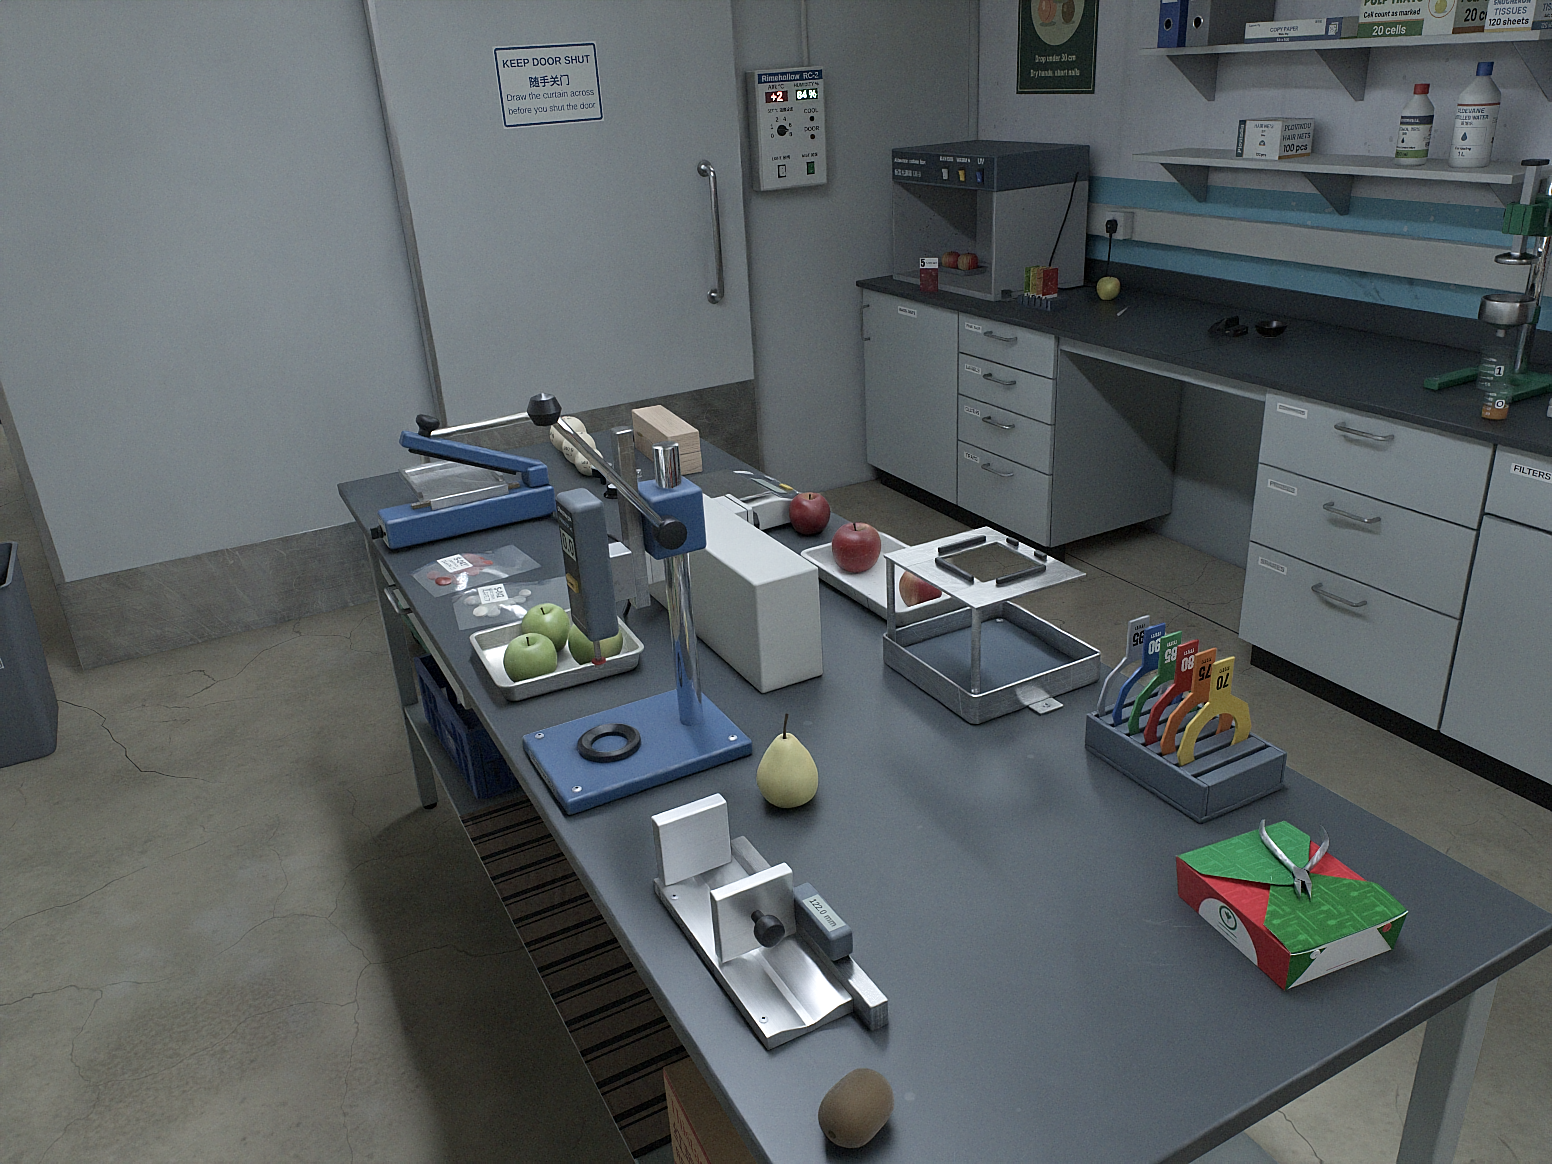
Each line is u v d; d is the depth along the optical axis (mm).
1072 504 3930
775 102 4133
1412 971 1097
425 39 3540
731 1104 1004
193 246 3500
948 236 4577
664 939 1196
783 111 4158
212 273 3548
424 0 3504
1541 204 2586
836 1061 1039
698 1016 1097
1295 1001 1072
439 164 3675
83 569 3650
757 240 4357
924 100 4493
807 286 4520
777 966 1138
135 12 3247
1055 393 3736
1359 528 2850
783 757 1361
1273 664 3278
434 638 1874
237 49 3388
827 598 1920
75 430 3514
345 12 3485
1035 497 3926
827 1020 1078
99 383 3503
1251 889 1142
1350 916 1094
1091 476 3929
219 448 3719
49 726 3261
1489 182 2727
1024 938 1167
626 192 3985
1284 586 3094
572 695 1672
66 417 3492
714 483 2244
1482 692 2668
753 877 1129
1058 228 4058
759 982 1116
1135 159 3650
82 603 3678
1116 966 1125
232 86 3412
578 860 1324
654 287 4145
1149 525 4287
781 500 2188
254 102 3452
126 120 3319
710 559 1693
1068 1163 931
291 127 3518
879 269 4647
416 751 2851
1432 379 2794
